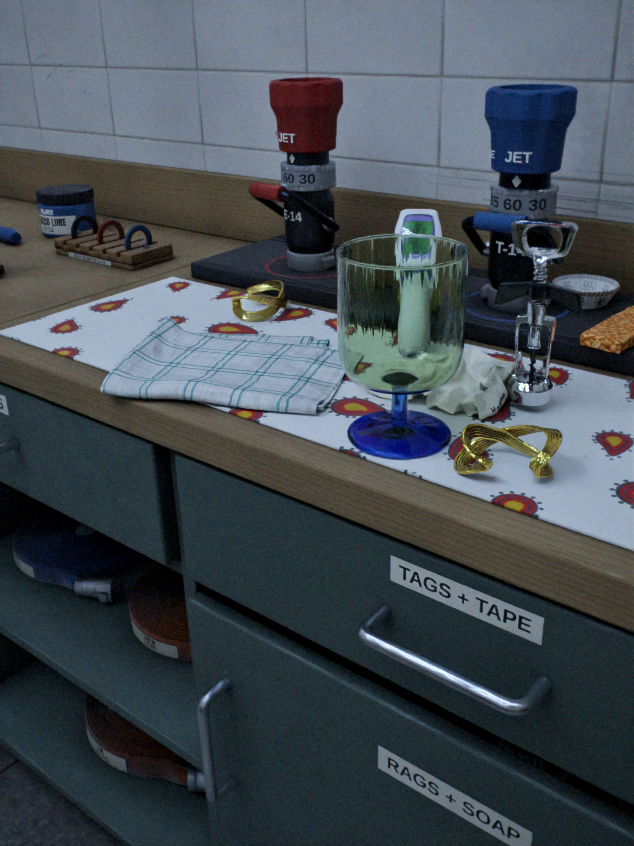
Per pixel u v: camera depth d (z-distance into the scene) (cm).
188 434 79.0
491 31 103.3
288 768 88.8
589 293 95.0
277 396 78.8
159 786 136.1
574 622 59.4
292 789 89.8
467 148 110.6
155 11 135.9
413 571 67.4
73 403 89.6
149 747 137.5
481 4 103.0
